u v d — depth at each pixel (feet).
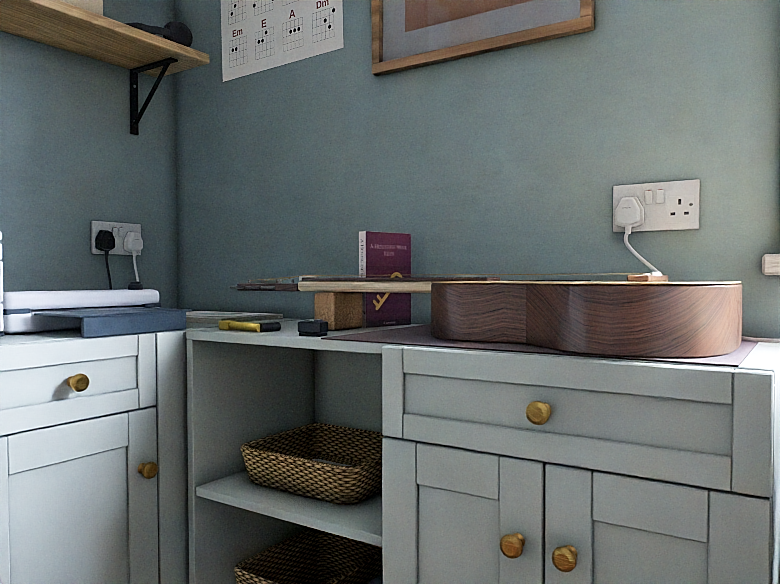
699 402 2.463
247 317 4.959
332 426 4.806
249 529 4.600
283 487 4.061
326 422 5.123
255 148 5.631
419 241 4.729
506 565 2.898
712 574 2.430
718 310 2.659
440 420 3.069
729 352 2.746
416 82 4.711
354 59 5.016
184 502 4.233
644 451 2.557
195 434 4.186
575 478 2.714
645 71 3.833
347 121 5.068
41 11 4.521
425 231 4.699
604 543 2.675
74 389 3.502
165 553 4.112
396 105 4.812
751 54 3.527
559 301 2.874
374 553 4.418
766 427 2.321
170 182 6.179
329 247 5.198
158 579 4.093
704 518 2.441
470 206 4.493
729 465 2.390
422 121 4.691
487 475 2.939
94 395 3.698
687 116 3.712
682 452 2.482
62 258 5.300
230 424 4.437
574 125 4.076
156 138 6.041
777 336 3.490
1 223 4.897
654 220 3.799
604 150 3.977
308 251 5.322
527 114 4.247
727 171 3.605
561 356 2.805
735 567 2.387
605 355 2.696
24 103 5.028
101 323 3.744
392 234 4.467
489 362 2.921
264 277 5.607
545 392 2.802
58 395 3.539
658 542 2.557
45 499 3.485
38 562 3.457
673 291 2.599
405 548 3.197
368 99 4.952
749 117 3.539
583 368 2.684
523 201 4.276
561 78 4.115
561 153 4.127
